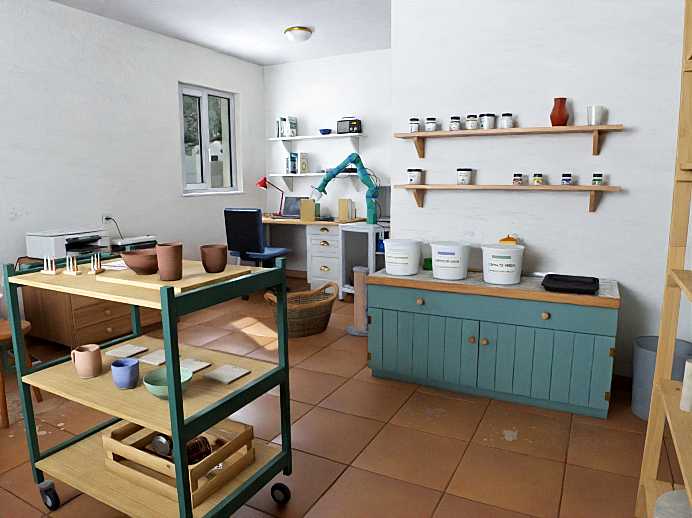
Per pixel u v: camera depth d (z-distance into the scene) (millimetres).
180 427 1218
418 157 2960
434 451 2055
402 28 2884
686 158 1388
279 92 5557
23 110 3261
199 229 4889
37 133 3364
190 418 1268
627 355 2570
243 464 1595
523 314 2350
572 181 2577
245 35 4375
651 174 2396
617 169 2466
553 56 2526
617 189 2334
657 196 2398
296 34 4182
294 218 5102
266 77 5609
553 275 2552
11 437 2138
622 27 2355
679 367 2139
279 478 1873
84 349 1594
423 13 2812
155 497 1443
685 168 1306
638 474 1840
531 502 1703
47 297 3185
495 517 1630
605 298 2145
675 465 1886
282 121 5376
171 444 1646
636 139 2404
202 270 1518
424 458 2003
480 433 2196
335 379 2824
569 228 2619
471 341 2460
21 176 3289
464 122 2799
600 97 2452
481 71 2711
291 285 5357
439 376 2604
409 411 2422
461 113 2800
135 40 4030
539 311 2312
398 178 3040
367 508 1693
